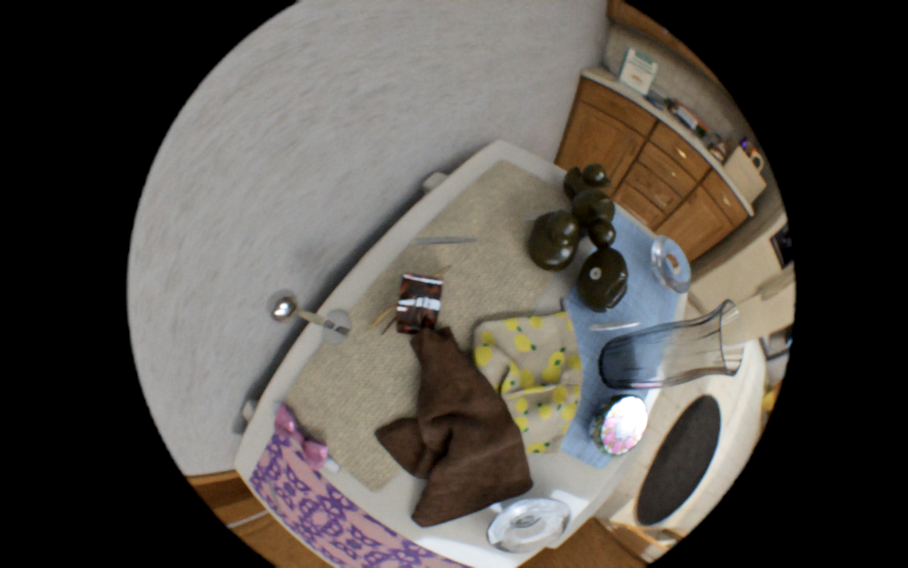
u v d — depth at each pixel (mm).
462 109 396
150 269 64
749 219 457
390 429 249
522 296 313
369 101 233
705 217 761
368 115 251
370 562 155
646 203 1079
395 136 323
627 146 894
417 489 228
